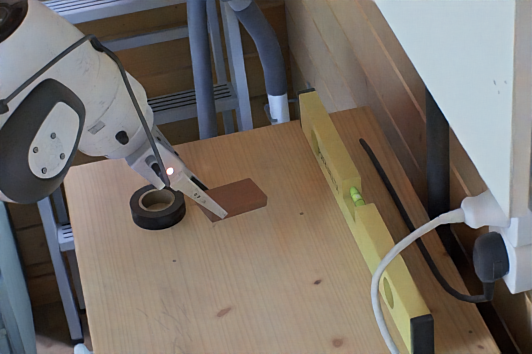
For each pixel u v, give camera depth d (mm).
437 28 795
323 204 1470
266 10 2327
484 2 696
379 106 1750
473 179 1384
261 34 2106
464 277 1506
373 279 1154
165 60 2339
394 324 1310
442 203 1442
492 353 1267
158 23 2292
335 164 1442
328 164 1470
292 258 1403
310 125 1525
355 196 1406
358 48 1801
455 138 1418
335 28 1928
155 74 2354
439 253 1388
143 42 2266
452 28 764
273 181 1511
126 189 1524
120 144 1246
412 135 1604
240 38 2228
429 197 1446
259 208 1475
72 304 2434
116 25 2274
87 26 2262
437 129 1380
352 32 1817
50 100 1142
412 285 1278
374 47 1704
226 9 2194
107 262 1424
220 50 2302
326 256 1400
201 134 2203
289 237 1430
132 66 2331
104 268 1417
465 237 1463
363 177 1503
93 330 1342
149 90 2369
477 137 761
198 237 1444
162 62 2340
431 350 1264
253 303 1353
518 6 652
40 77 1151
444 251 1390
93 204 1507
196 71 2125
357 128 1579
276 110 2207
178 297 1370
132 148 1269
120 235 1459
